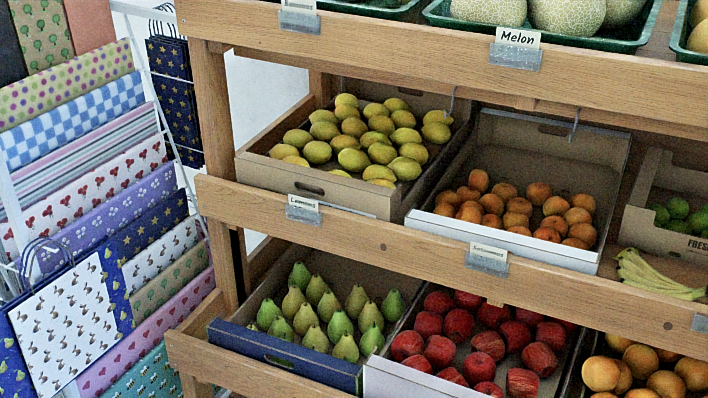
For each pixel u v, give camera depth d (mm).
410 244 1498
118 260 1567
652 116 1168
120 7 1759
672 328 1325
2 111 1507
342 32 1341
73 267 1459
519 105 1292
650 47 1388
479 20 1299
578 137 1889
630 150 1854
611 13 1394
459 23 1273
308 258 2148
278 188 1634
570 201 1675
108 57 1720
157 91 1898
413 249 1502
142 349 1859
